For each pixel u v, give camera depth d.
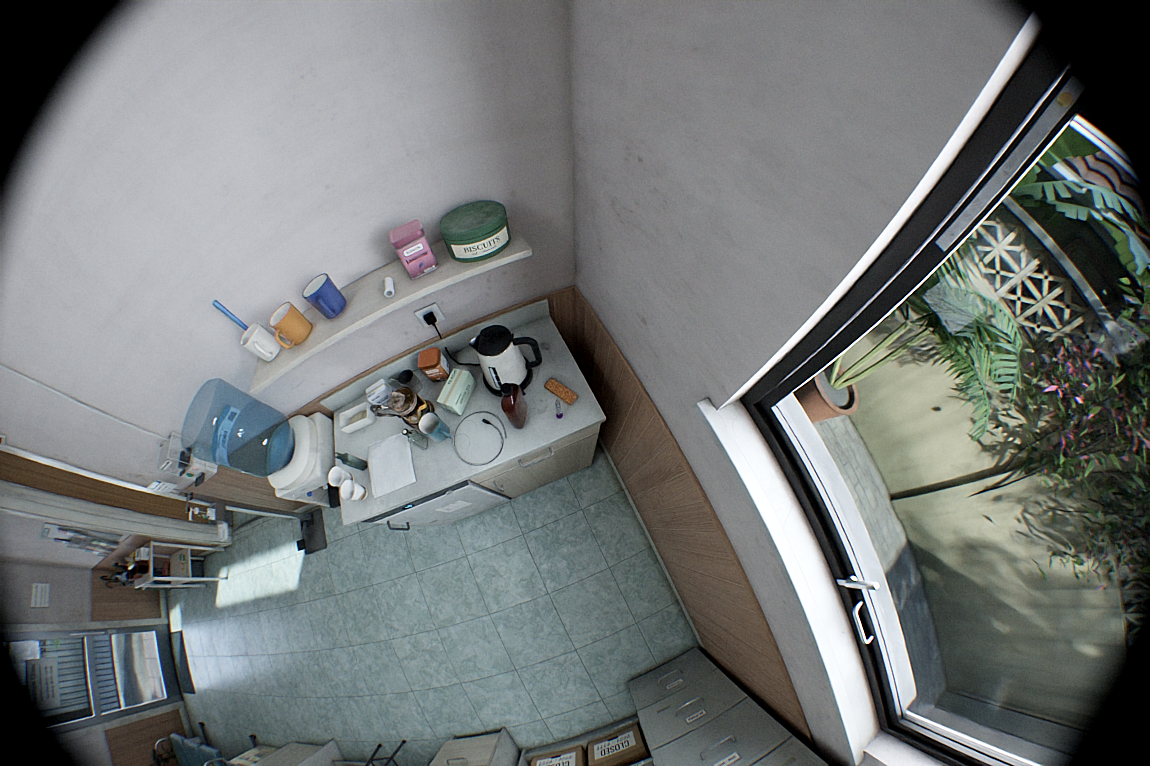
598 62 0.291
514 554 1.536
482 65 0.301
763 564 0.517
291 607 1.278
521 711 1.109
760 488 0.461
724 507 0.629
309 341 0.527
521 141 0.494
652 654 1.252
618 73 0.281
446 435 0.828
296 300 0.544
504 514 1.637
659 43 0.186
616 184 0.491
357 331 0.756
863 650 0.278
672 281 0.498
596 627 1.344
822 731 0.300
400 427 0.920
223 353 0.485
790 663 0.449
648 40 0.193
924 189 0.087
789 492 0.458
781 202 0.220
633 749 0.799
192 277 0.285
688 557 0.982
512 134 0.471
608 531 1.580
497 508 1.653
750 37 0.106
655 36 0.180
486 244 0.555
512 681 1.200
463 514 1.408
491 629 1.343
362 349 0.827
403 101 0.306
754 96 0.158
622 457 1.399
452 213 0.556
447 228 0.522
